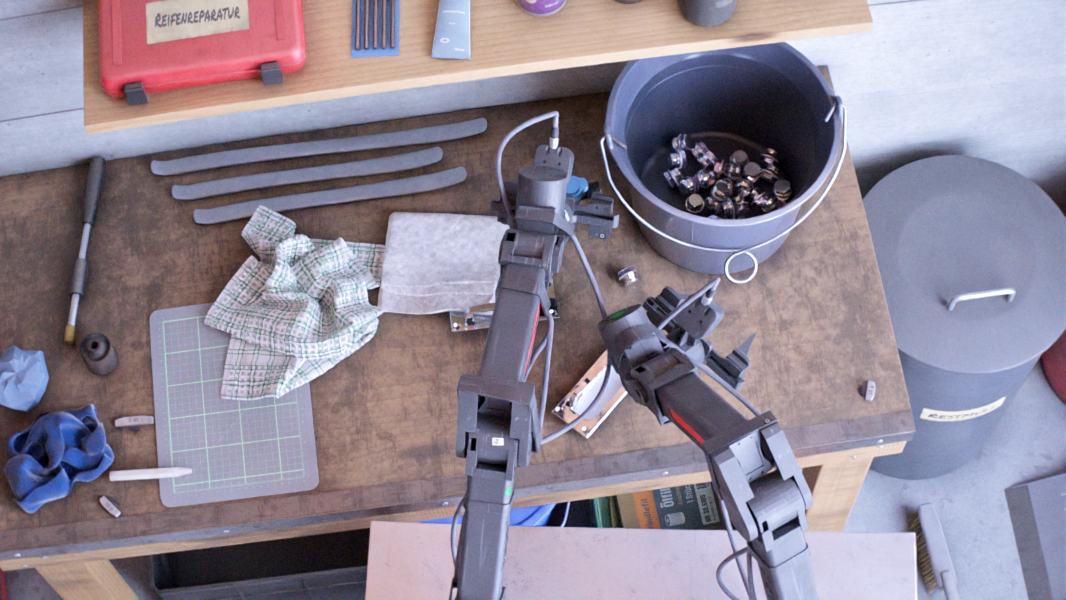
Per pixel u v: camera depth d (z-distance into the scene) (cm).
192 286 267.2
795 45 273.9
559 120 276.9
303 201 271.2
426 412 257.7
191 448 256.2
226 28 229.9
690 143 271.6
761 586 243.1
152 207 273.0
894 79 286.3
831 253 266.0
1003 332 287.8
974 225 295.2
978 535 334.7
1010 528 335.0
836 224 267.9
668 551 245.7
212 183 273.3
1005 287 290.4
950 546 334.0
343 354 260.8
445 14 233.5
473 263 265.3
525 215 236.5
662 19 234.1
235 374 260.4
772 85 260.5
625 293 264.4
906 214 296.8
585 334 261.9
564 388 258.5
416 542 247.5
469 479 223.3
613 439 255.0
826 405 256.0
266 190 273.5
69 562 259.1
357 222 270.7
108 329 264.7
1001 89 293.1
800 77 254.8
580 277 265.7
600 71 273.8
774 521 210.5
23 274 269.0
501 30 234.2
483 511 223.8
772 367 258.7
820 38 272.9
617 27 233.8
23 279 268.7
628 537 246.8
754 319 262.0
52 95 259.2
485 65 232.0
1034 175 322.1
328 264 263.8
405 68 232.3
